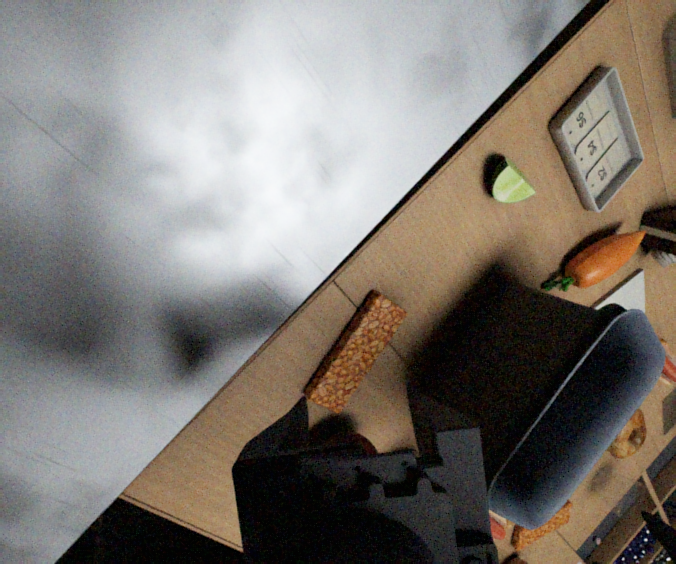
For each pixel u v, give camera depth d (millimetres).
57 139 244
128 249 279
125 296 288
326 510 187
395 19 307
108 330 290
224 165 289
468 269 471
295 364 411
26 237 253
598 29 441
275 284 333
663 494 975
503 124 427
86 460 313
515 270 504
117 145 258
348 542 172
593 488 788
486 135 423
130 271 284
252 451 212
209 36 261
